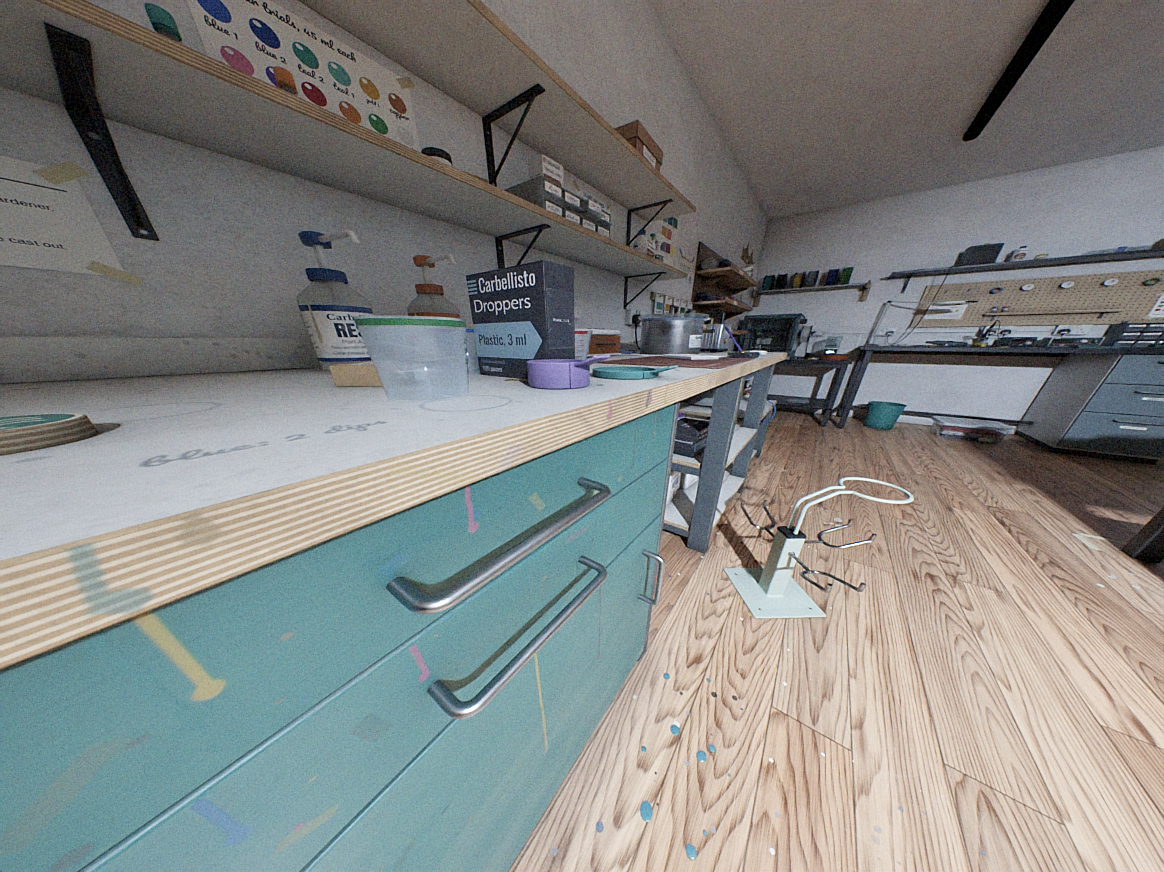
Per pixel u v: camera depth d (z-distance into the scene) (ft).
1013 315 7.741
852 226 8.832
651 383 1.227
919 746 1.956
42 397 0.930
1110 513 4.582
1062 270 7.190
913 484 5.504
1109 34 3.871
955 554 3.707
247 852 0.499
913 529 4.196
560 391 1.036
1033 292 7.459
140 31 0.956
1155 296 6.618
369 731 0.622
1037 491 5.248
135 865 0.397
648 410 1.117
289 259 1.810
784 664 2.450
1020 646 2.594
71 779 0.338
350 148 1.485
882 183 7.552
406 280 2.311
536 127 2.539
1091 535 4.064
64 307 1.325
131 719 0.361
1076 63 4.277
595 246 3.038
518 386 1.148
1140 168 6.288
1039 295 7.426
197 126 1.331
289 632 0.465
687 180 5.189
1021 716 2.111
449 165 1.856
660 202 3.902
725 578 3.335
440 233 2.411
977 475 5.869
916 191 7.959
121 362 1.396
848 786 1.780
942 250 8.074
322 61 1.708
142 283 1.455
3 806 0.308
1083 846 1.569
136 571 0.292
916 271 7.940
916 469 6.143
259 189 1.656
